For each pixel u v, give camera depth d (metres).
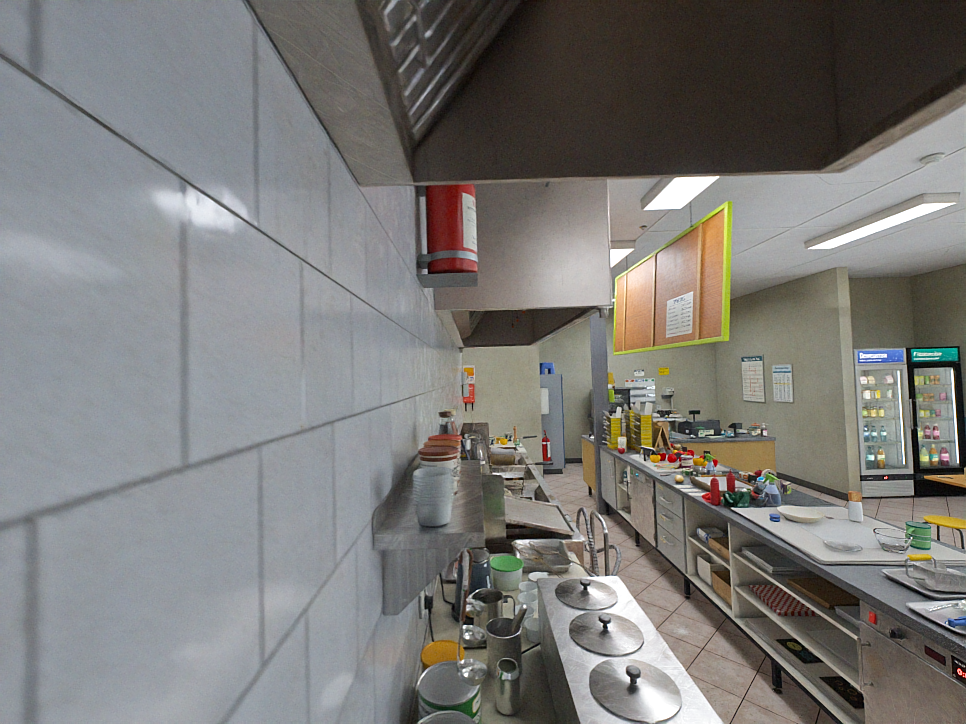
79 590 0.215
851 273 6.212
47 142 0.205
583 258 2.223
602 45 0.779
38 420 0.197
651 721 0.825
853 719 1.895
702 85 0.777
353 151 0.659
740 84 0.777
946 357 5.794
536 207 2.233
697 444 5.706
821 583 2.230
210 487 0.322
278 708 0.418
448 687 1.043
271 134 0.439
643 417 4.794
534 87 0.777
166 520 0.276
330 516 0.581
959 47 0.581
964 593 1.699
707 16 0.781
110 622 0.232
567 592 1.312
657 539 3.801
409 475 1.218
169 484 0.280
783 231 4.216
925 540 2.068
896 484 5.737
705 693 2.383
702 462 3.964
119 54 0.249
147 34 0.272
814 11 0.781
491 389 7.330
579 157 0.772
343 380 0.655
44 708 0.196
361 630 0.713
